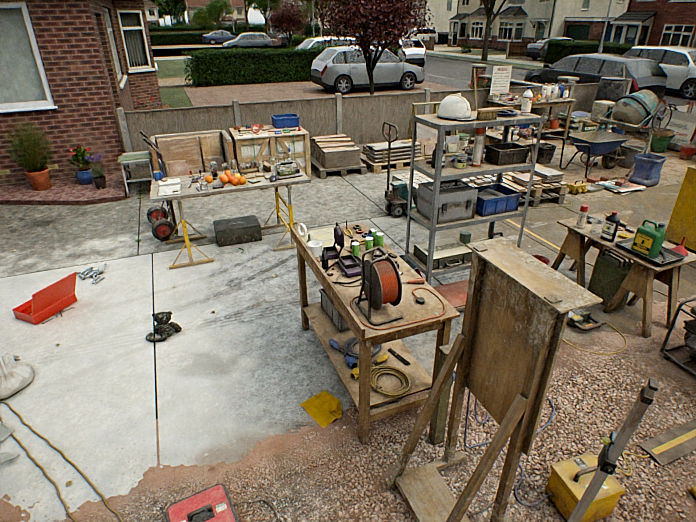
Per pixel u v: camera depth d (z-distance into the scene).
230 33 49.349
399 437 2.838
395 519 2.372
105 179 6.811
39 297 3.762
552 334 1.687
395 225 5.755
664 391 3.172
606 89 9.816
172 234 5.275
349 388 2.883
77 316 4.000
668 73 15.887
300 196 6.700
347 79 15.529
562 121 9.941
